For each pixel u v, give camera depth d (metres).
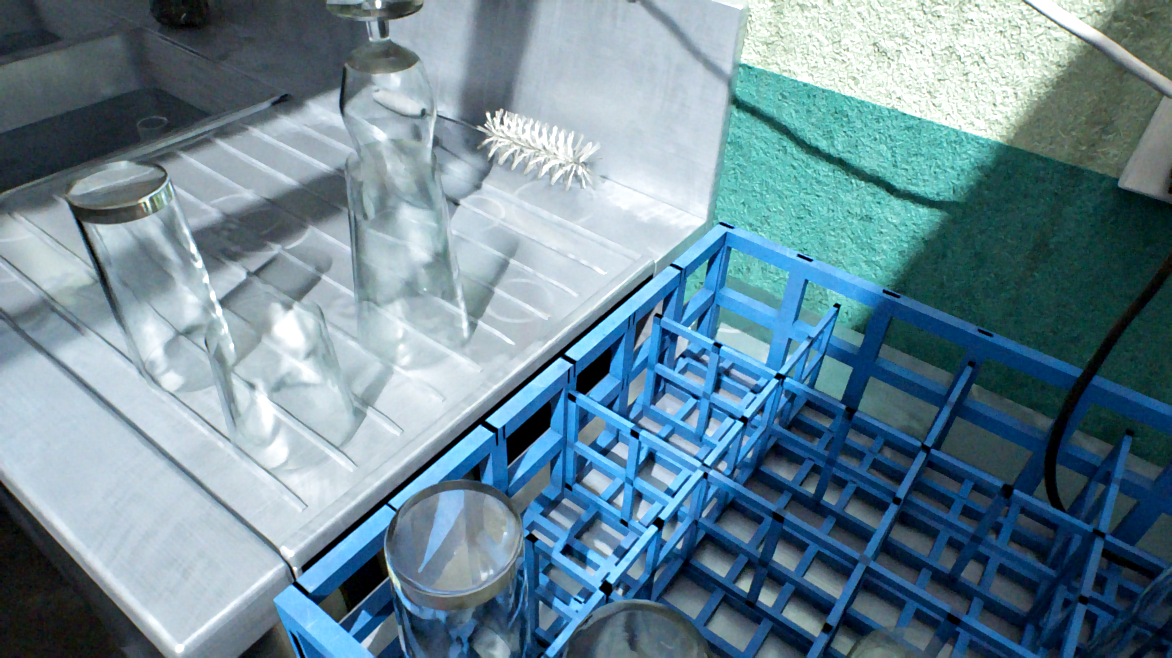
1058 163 0.546
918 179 0.613
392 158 0.821
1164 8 0.470
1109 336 0.437
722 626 0.471
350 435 0.530
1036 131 0.546
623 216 0.741
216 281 0.650
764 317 0.596
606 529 0.520
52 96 0.995
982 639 0.365
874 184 0.637
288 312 0.624
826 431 0.580
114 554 0.444
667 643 0.356
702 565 0.482
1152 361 0.575
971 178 0.588
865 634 0.465
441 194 0.767
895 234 0.648
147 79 1.075
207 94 1.006
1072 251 0.570
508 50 0.788
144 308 0.613
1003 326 0.632
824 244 0.695
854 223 0.666
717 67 0.654
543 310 0.641
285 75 0.947
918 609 0.474
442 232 0.720
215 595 0.428
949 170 0.595
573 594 0.482
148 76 1.072
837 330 0.689
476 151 0.825
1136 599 0.491
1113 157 0.526
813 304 0.735
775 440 0.563
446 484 0.397
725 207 0.740
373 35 0.904
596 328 0.485
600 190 0.776
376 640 0.454
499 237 0.719
